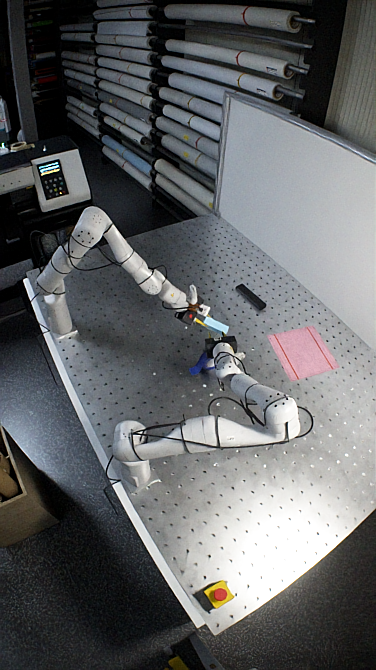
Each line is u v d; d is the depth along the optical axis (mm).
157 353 1557
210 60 2576
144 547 1667
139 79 3098
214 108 2401
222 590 870
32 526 1567
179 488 1162
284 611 1438
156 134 3281
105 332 1623
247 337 1643
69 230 3089
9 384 2296
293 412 831
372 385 1482
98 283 1847
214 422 888
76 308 1717
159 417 1348
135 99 3251
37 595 1424
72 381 1434
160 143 3357
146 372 1487
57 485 1862
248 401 995
